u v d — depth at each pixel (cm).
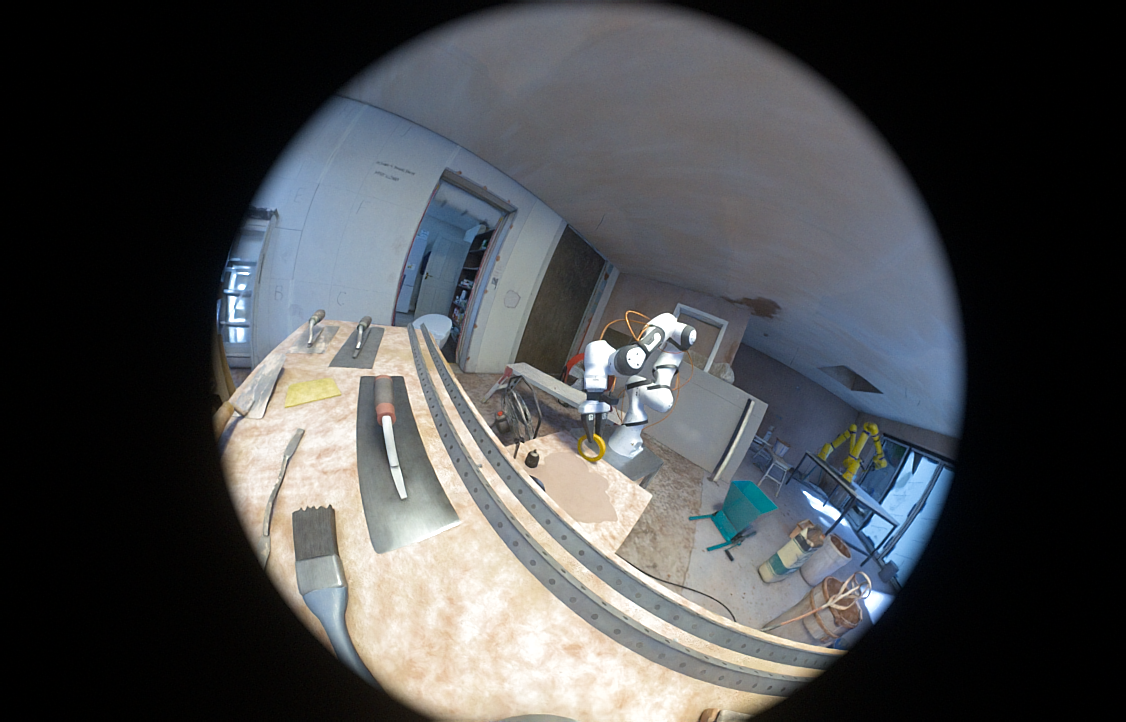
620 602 12.9
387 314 120.2
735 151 46.7
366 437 17.0
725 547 96.1
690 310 280.4
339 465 10.9
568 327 338.8
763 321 239.3
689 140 54.9
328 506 6.0
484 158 106.6
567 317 325.3
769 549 90.3
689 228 144.1
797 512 148.5
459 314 267.4
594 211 180.4
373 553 6.9
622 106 45.5
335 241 52.7
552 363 348.9
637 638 8.1
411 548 10.1
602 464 70.2
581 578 15.2
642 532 103.4
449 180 112.5
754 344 373.4
